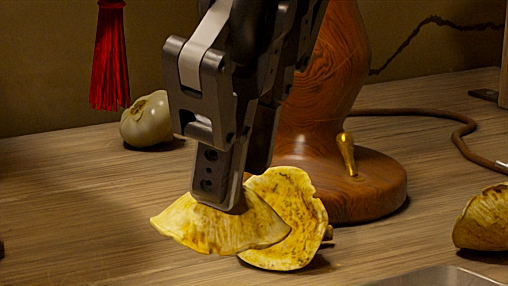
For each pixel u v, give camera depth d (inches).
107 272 34.50
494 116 48.03
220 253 26.87
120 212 38.69
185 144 44.85
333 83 37.51
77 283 33.83
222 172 26.04
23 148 44.44
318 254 35.66
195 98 24.09
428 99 50.12
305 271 34.56
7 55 45.12
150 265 34.94
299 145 38.48
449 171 42.17
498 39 55.10
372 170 38.41
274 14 24.36
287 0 24.31
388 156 40.14
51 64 45.97
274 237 27.15
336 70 37.36
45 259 35.33
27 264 35.01
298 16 25.45
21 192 40.32
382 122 47.27
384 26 52.20
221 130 24.46
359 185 37.63
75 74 46.49
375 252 35.79
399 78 53.20
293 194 35.02
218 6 23.88
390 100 49.99
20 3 44.86
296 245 34.60
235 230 26.83
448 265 32.18
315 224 34.42
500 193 34.47
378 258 35.39
